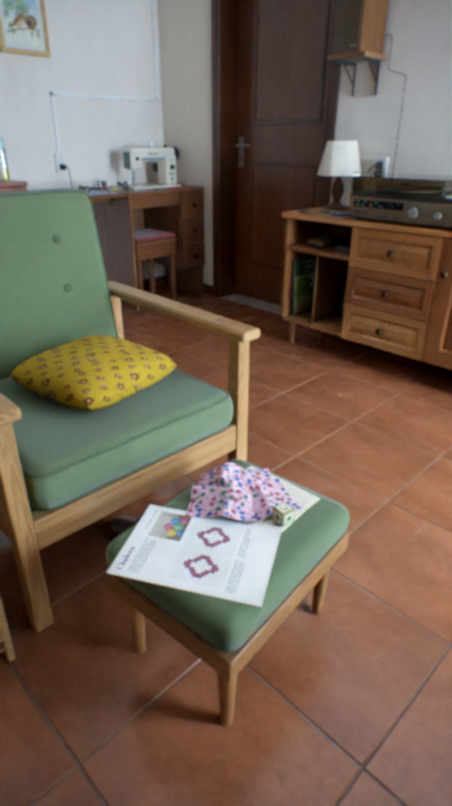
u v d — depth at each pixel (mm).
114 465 1212
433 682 1130
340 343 3004
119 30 3297
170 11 3356
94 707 1080
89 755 998
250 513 1114
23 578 1168
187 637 957
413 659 1180
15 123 3047
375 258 2403
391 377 2577
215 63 3217
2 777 961
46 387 1331
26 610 1301
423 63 2393
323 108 2975
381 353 2863
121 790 942
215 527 1086
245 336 1362
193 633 949
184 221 3575
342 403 2323
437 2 2277
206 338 3075
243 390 1476
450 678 1139
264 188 3453
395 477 1816
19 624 1265
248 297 3871
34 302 1581
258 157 3408
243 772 969
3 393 1432
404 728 1042
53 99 3142
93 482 1187
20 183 2843
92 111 3344
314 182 3163
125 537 1061
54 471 1115
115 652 1195
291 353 2863
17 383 1491
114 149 3534
